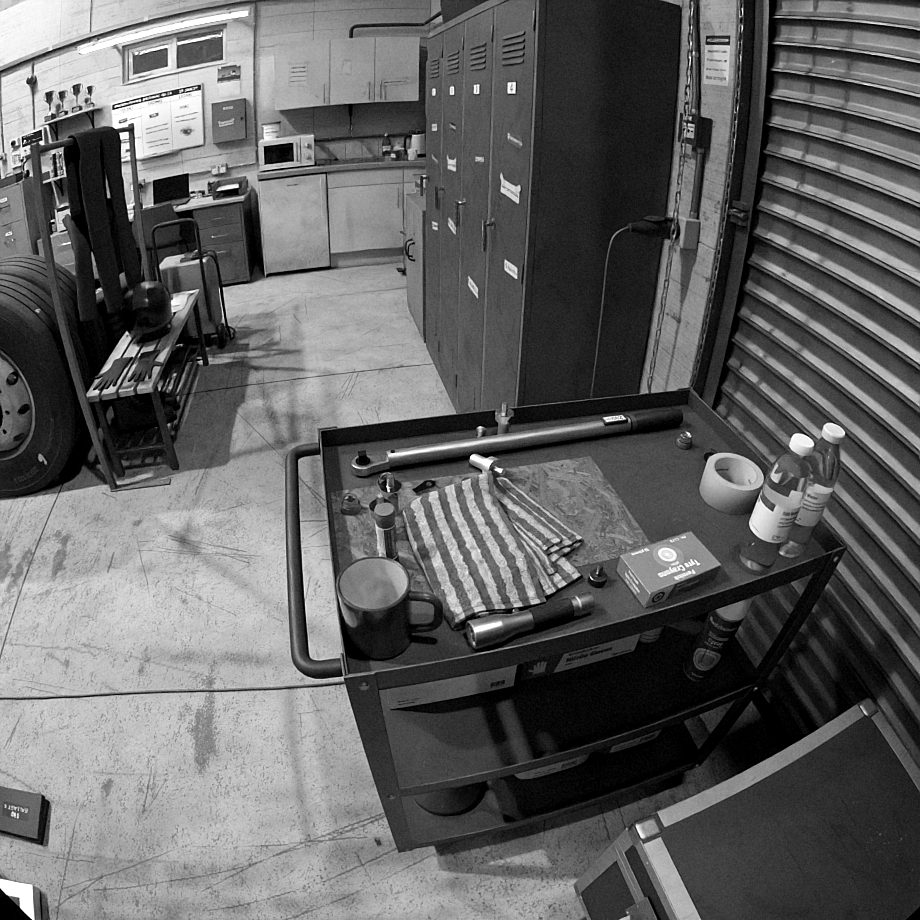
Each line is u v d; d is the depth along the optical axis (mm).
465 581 700
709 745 1066
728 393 1541
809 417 1238
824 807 611
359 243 4540
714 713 1410
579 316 1698
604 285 1505
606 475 937
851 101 860
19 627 1480
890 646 975
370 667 622
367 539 799
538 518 816
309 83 3837
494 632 637
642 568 720
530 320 1666
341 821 1151
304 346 3331
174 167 4172
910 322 873
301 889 978
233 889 944
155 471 2279
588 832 1139
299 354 3240
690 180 1416
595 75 1285
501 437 968
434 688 932
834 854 537
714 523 838
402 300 3981
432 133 2498
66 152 1663
